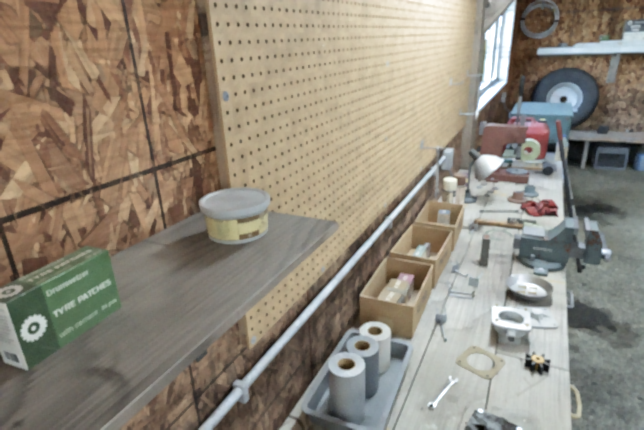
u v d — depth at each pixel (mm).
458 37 2258
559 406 1087
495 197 2470
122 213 571
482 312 1460
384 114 1375
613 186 4909
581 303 2845
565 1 5549
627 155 5370
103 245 552
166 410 696
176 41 615
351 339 1141
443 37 1958
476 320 1420
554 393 1126
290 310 1033
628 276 3133
